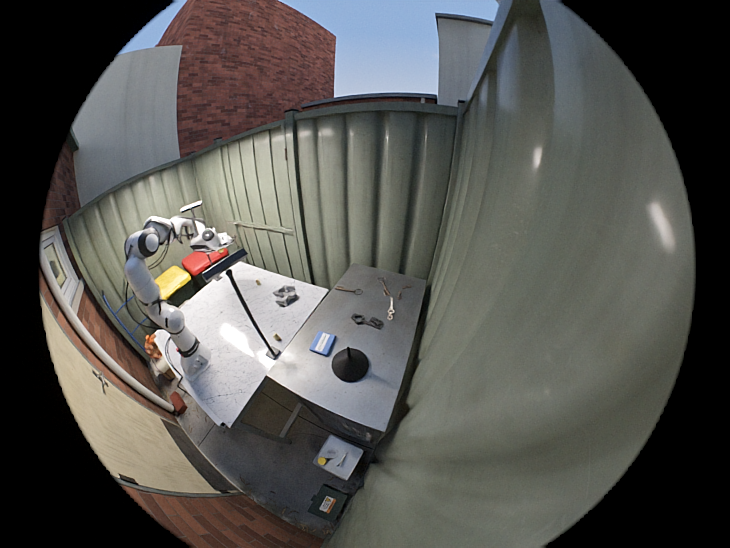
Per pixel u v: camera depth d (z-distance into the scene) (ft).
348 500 2.145
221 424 1.559
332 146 2.925
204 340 2.591
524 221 0.499
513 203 0.524
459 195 1.875
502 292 0.469
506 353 0.346
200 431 2.713
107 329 1.861
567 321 0.179
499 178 0.613
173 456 1.126
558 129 0.191
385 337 2.466
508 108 0.443
